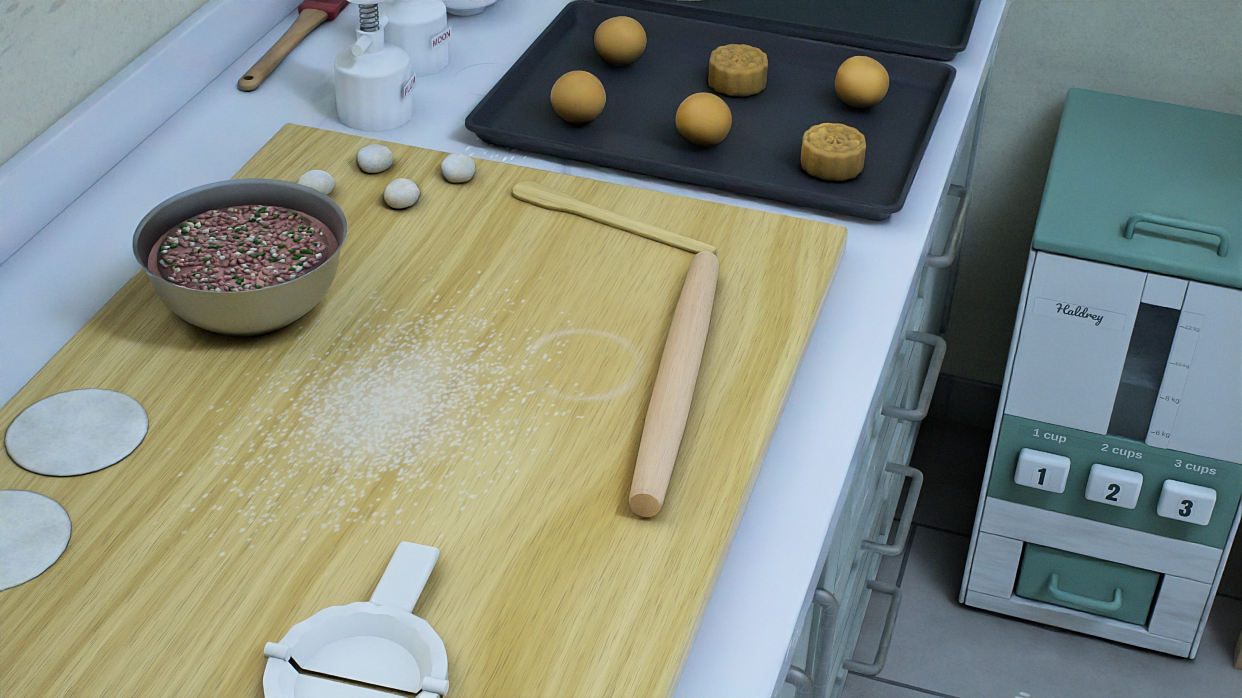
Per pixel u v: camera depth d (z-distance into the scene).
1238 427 1.895
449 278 1.170
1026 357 1.933
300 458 1.010
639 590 0.928
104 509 0.969
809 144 1.324
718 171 1.339
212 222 1.129
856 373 1.130
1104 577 2.086
